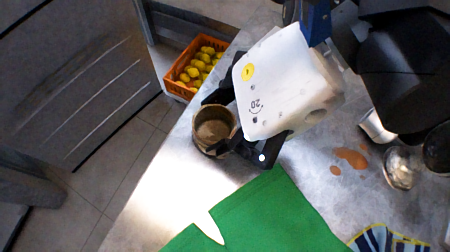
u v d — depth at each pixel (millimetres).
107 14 692
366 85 125
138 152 1228
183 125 330
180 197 287
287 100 176
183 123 331
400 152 300
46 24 533
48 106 726
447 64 68
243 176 301
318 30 133
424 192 291
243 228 262
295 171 306
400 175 284
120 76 964
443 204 281
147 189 289
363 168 308
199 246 257
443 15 75
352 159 314
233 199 284
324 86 154
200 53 1256
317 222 271
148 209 278
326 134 331
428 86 81
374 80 112
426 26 75
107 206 1093
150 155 1224
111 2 670
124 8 731
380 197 289
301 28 154
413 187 295
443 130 204
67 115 844
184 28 1281
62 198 1067
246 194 289
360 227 271
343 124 339
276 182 295
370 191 293
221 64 379
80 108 883
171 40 1481
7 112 587
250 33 414
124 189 1138
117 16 733
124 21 775
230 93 276
